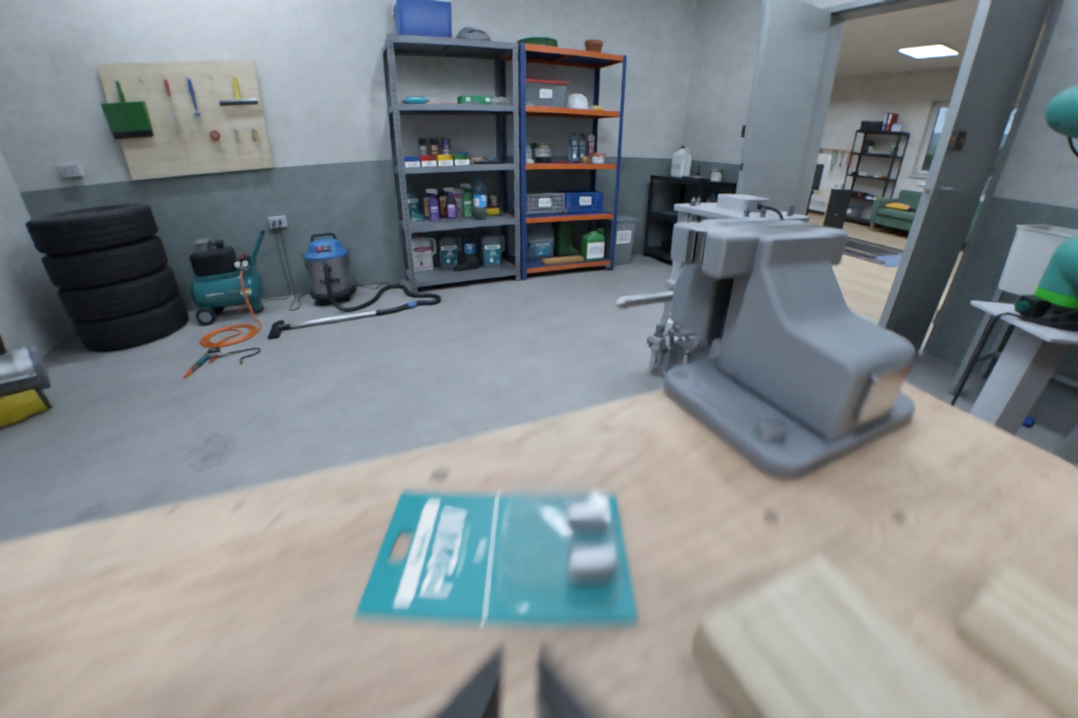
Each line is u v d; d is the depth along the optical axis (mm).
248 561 184
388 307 3003
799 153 2924
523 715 134
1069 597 161
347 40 2664
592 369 2214
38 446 1523
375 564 187
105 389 1946
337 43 2648
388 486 235
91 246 2077
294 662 146
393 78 2537
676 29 3548
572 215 3503
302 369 2175
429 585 179
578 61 3295
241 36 2405
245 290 2754
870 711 117
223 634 153
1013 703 127
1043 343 1024
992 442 266
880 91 6856
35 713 119
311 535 201
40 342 2277
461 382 2082
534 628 164
